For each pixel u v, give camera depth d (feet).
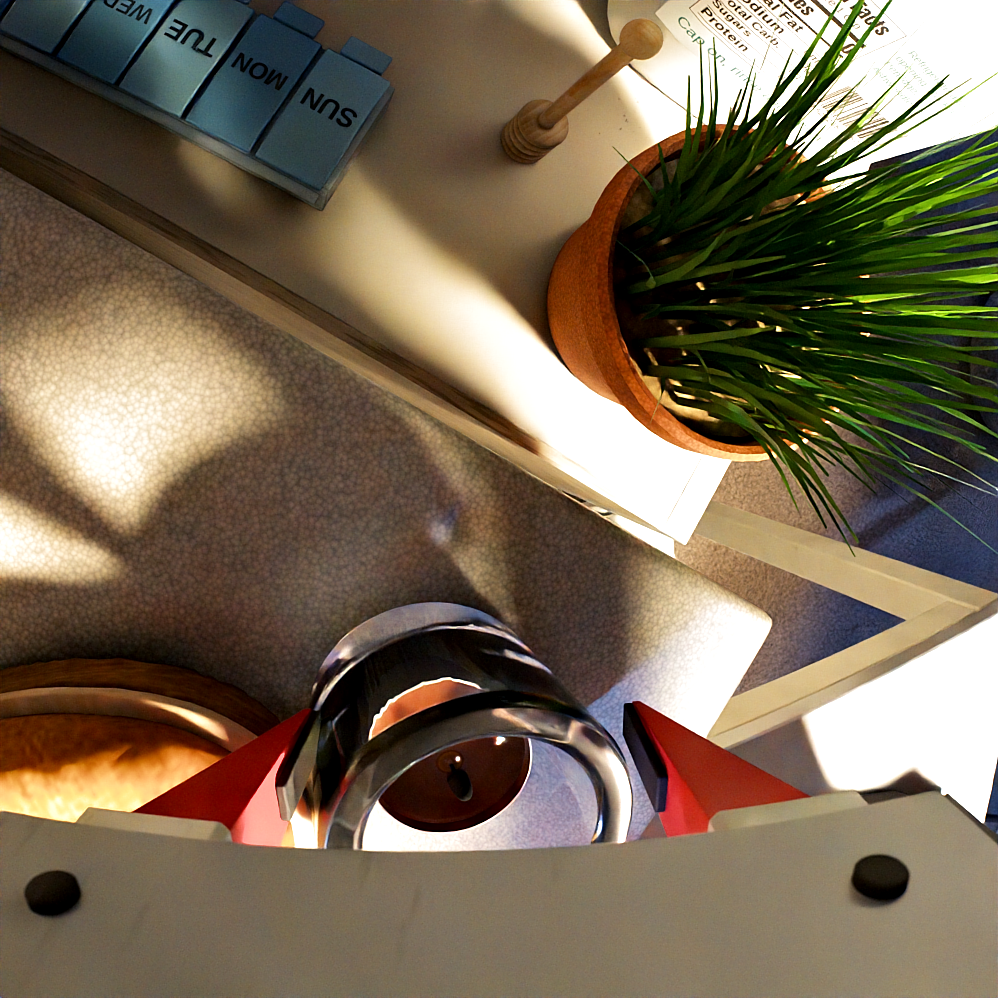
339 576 0.554
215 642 0.531
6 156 0.802
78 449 0.479
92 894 0.183
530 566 0.601
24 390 0.460
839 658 1.469
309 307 0.827
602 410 0.958
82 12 0.649
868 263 0.640
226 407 0.510
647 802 0.681
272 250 0.803
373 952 0.173
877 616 4.820
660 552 0.647
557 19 0.858
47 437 0.471
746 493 4.263
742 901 0.188
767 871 0.201
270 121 0.776
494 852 0.225
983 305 4.782
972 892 0.169
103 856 0.205
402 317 0.862
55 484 0.477
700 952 0.168
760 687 1.430
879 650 1.457
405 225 0.846
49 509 0.478
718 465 1.026
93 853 0.205
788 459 0.587
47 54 0.673
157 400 0.494
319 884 0.204
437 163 0.845
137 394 0.488
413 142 0.832
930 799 0.226
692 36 0.749
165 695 0.449
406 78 0.815
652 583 0.640
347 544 0.553
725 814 0.286
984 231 4.702
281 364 0.518
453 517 0.575
